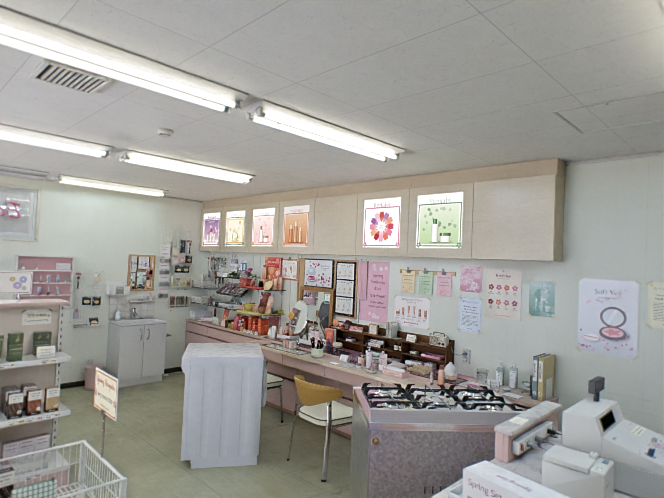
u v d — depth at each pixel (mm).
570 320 3333
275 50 1798
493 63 1828
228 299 6499
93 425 4385
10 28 1613
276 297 5734
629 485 1556
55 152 3861
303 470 3632
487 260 3804
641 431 1751
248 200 5991
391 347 4430
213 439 3618
